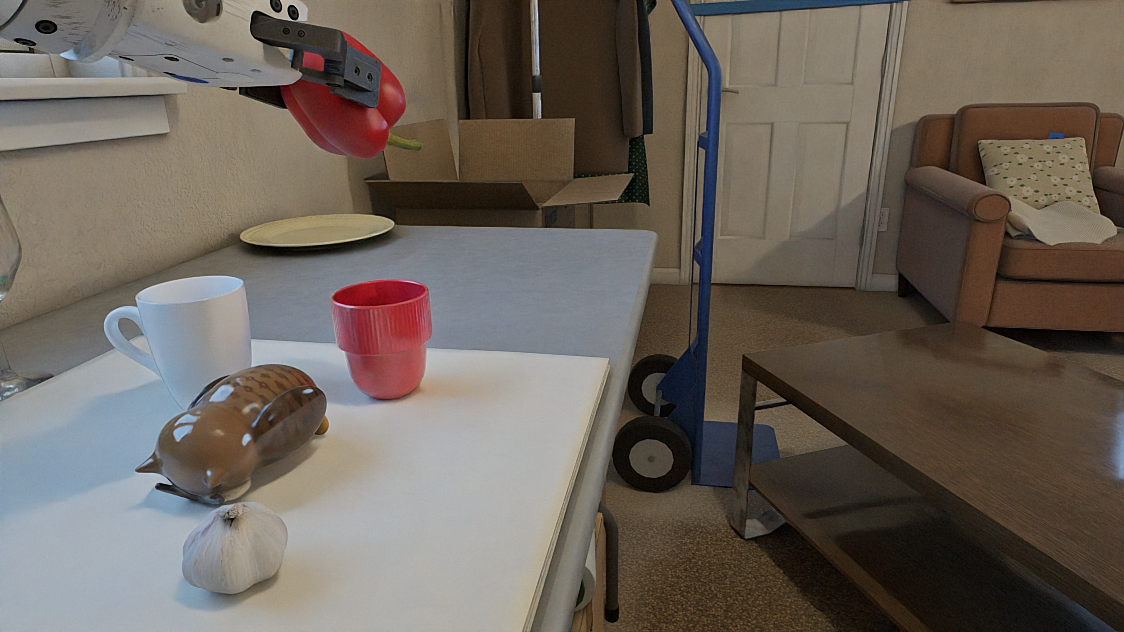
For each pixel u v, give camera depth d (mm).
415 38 2035
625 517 1675
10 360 731
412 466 484
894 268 3319
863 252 3311
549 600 379
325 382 623
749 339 2781
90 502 450
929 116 2953
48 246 901
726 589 1434
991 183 2735
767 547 1558
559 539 429
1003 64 2957
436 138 1950
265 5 376
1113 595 784
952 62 2989
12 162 849
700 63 3165
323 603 359
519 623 343
